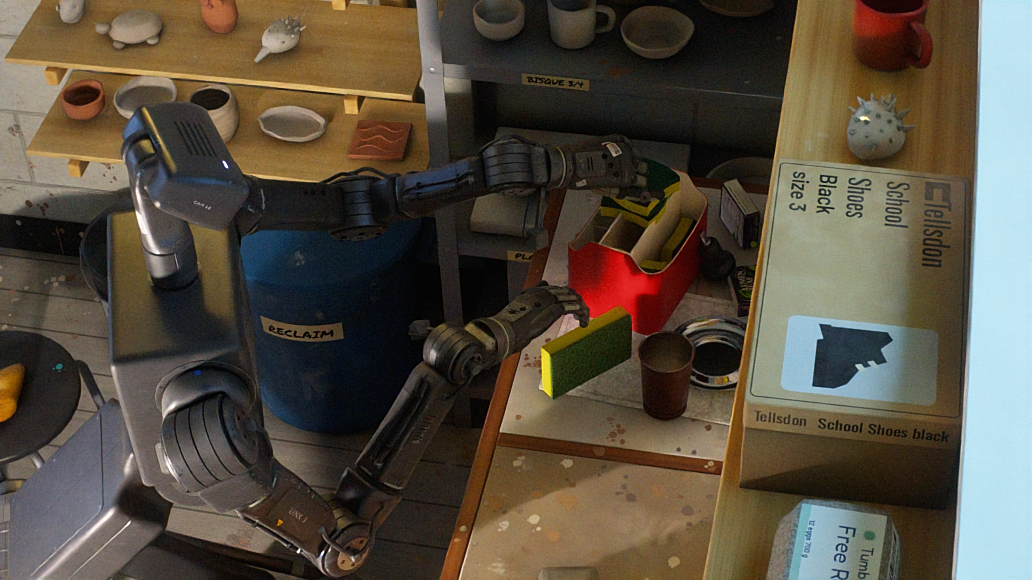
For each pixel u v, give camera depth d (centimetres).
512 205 333.1
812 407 146.4
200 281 232.5
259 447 227.8
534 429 268.3
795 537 142.4
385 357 354.6
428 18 296.7
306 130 342.5
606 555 252.0
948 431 145.1
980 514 128.1
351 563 247.2
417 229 340.8
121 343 225.4
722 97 296.0
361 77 318.7
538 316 254.3
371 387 358.1
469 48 305.6
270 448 227.9
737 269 285.8
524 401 272.2
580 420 269.2
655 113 344.8
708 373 274.1
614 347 272.8
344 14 331.7
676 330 278.9
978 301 142.7
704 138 346.5
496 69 301.7
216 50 325.9
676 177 277.9
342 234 275.4
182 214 216.8
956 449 146.5
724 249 292.9
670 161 339.8
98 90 349.5
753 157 335.8
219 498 224.8
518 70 301.0
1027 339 139.7
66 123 348.3
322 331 342.5
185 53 325.8
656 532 254.4
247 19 332.0
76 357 384.0
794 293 155.3
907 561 148.8
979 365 138.0
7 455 306.7
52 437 310.2
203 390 223.0
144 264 235.1
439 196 265.9
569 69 300.7
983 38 166.0
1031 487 129.5
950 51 195.2
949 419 144.8
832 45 196.5
